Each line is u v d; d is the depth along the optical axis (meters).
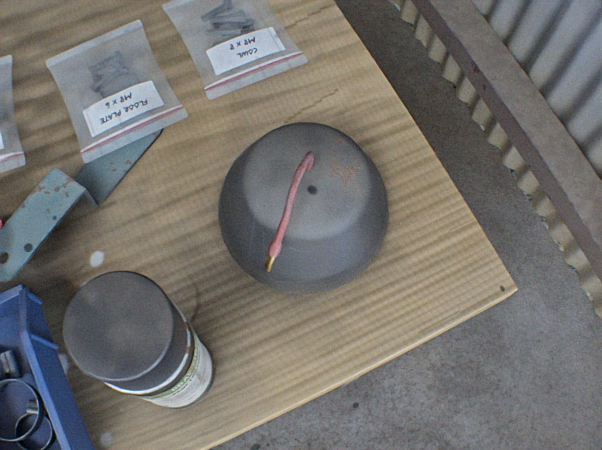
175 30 0.629
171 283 0.531
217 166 0.573
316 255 0.472
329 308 0.530
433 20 1.365
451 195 0.574
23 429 0.475
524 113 1.245
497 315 1.408
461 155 1.555
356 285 0.538
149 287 0.325
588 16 1.053
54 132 0.580
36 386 0.489
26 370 0.493
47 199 0.507
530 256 1.465
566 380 1.358
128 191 0.560
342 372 0.511
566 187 1.187
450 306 0.535
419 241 0.556
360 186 0.468
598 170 1.231
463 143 1.568
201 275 0.535
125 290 0.324
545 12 1.155
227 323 0.521
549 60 1.210
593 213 1.169
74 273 0.530
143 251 0.540
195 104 0.597
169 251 0.542
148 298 0.323
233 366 0.508
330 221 0.457
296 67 0.617
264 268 0.493
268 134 0.485
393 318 0.529
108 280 0.325
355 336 0.522
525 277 1.445
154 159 0.573
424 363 1.361
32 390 0.465
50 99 0.593
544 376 1.360
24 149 0.572
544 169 1.216
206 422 0.491
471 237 0.559
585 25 1.071
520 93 1.262
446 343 1.380
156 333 0.316
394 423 1.311
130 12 0.636
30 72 0.604
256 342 0.516
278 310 0.527
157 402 0.425
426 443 1.298
